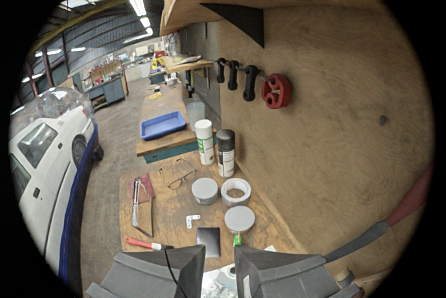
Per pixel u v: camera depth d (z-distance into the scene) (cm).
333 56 15.2
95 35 434.3
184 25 85.0
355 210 16.0
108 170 180.7
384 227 7.3
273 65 29.7
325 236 23.3
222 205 52.5
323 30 14.3
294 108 28.3
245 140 54.8
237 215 43.9
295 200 34.3
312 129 25.1
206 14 30.5
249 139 51.6
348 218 17.5
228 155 55.7
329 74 17.5
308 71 21.5
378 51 7.5
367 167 14.0
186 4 18.8
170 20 31.2
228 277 30.0
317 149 24.9
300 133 28.6
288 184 36.3
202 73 81.0
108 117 336.3
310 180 28.1
